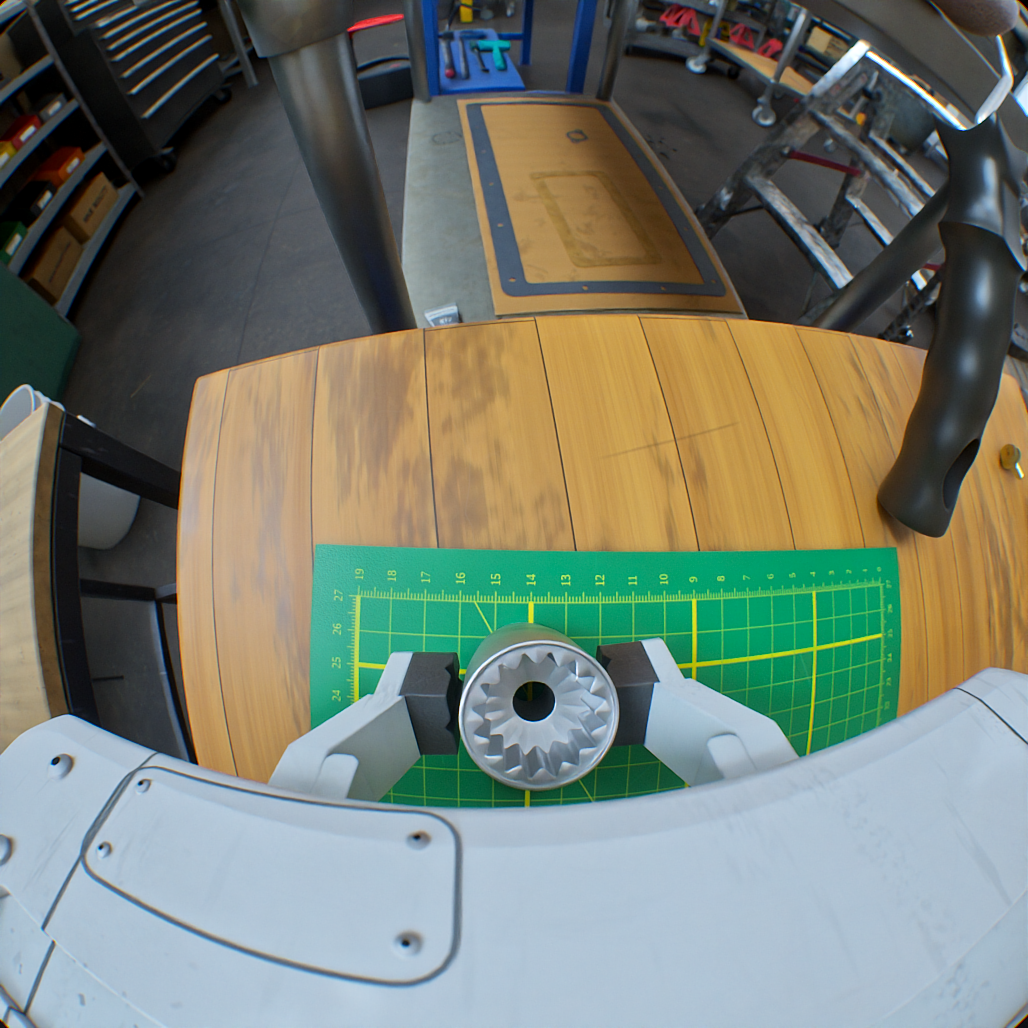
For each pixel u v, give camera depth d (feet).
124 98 1.789
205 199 3.246
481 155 2.093
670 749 0.227
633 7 3.435
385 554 0.383
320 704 0.348
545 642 0.223
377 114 3.624
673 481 0.417
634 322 0.461
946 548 0.414
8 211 1.360
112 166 2.708
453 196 1.993
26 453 0.404
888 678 0.364
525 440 0.421
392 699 0.233
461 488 0.408
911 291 3.331
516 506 0.405
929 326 3.239
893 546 0.411
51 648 0.369
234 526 0.390
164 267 2.971
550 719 0.253
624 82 4.138
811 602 0.385
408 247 1.881
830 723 0.353
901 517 0.359
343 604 0.371
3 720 0.288
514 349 0.445
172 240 3.078
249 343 2.724
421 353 0.441
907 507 0.350
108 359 2.704
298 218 3.073
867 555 0.399
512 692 0.256
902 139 5.038
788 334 0.475
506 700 0.255
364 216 0.663
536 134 2.196
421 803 0.330
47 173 1.509
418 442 0.417
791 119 1.581
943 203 0.490
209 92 3.477
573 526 0.403
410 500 0.403
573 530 0.402
